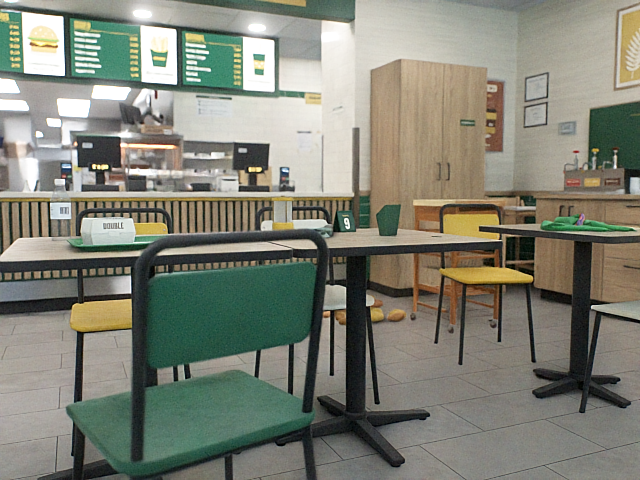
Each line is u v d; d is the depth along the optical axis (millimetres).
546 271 4793
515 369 2973
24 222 4218
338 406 2316
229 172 7555
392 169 4921
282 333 1095
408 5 5338
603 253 4280
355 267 2118
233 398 1276
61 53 5866
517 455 2002
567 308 4536
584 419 2320
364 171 5279
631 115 4682
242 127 7642
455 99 4984
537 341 3531
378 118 5117
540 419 2319
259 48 6688
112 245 1576
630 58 4694
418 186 4897
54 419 2311
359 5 5139
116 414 1177
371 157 5257
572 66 5239
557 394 2606
